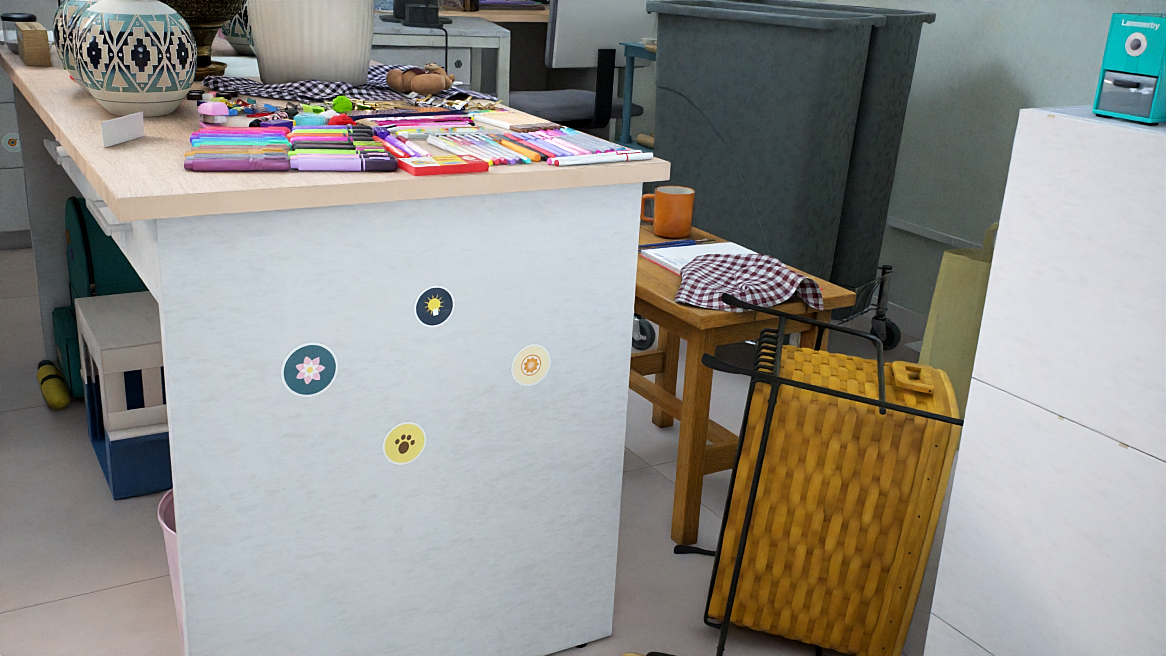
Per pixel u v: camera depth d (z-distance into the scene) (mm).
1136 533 1107
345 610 1490
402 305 1392
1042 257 1158
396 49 3796
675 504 2023
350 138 1453
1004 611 1261
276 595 1431
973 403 1260
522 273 1465
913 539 1596
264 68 1894
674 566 1966
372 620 1517
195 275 1252
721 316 1861
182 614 1399
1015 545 1235
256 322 1305
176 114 1636
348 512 1446
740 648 1751
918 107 3063
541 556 1631
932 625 1358
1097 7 2579
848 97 2571
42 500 2079
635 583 1909
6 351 2748
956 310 2405
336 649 1502
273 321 1315
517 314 1480
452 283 1417
